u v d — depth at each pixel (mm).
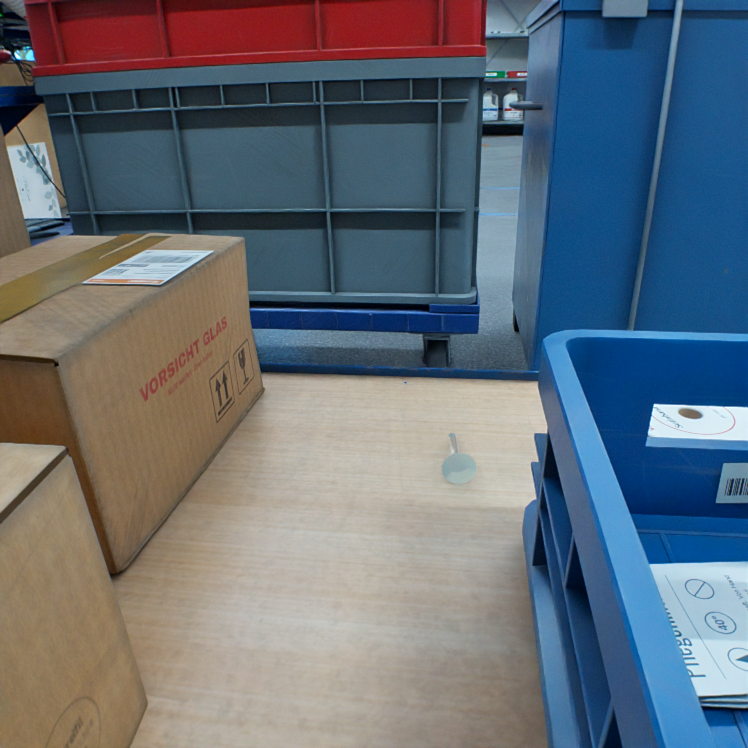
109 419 288
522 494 363
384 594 294
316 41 708
